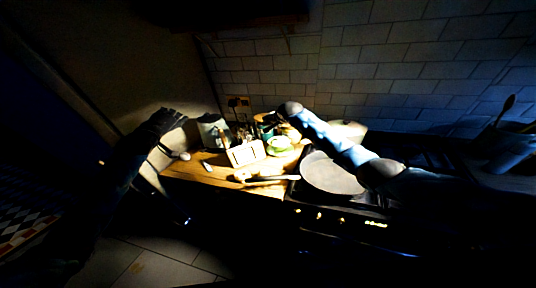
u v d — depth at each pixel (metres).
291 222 0.787
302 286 0.104
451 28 0.583
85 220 0.345
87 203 0.360
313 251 1.037
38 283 0.223
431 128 0.853
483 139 0.702
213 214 1.162
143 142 0.432
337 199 0.588
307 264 1.159
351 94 0.839
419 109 0.803
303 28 0.704
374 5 0.594
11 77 0.457
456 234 0.508
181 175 0.775
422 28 0.603
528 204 0.178
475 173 0.663
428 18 0.582
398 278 0.105
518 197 0.191
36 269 0.240
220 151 0.885
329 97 0.880
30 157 1.257
